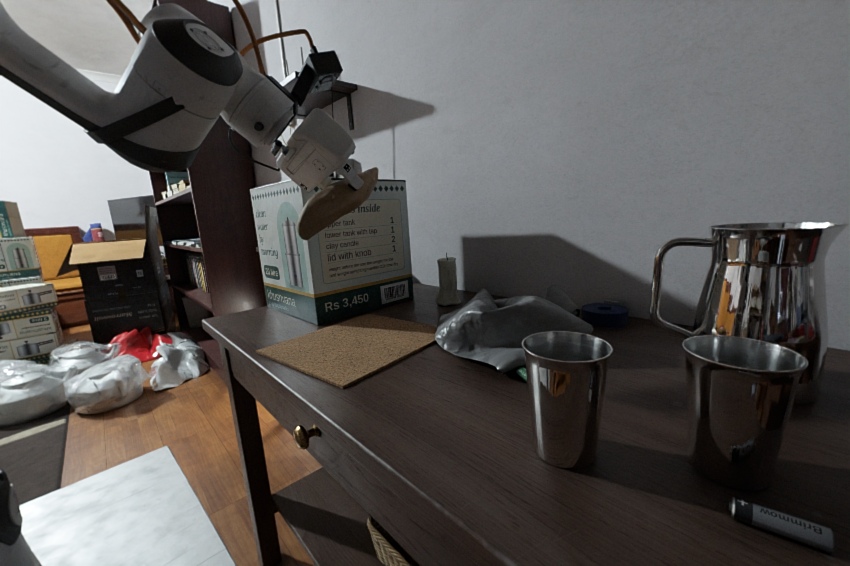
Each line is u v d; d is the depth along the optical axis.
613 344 0.588
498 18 0.839
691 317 0.662
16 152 3.889
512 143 0.868
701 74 0.593
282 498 1.001
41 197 4.045
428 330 0.700
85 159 4.250
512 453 0.343
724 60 0.570
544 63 0.779
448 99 0.988
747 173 0.573
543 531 0.259
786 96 0.528
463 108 0.956
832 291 0.528
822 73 0.500
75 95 0.396
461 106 0.960
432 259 1.147
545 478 0.309
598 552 0.241
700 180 0.618
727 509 0.268
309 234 0.572
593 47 0.703
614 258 0.743
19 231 2.916
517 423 0.390
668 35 0.616
